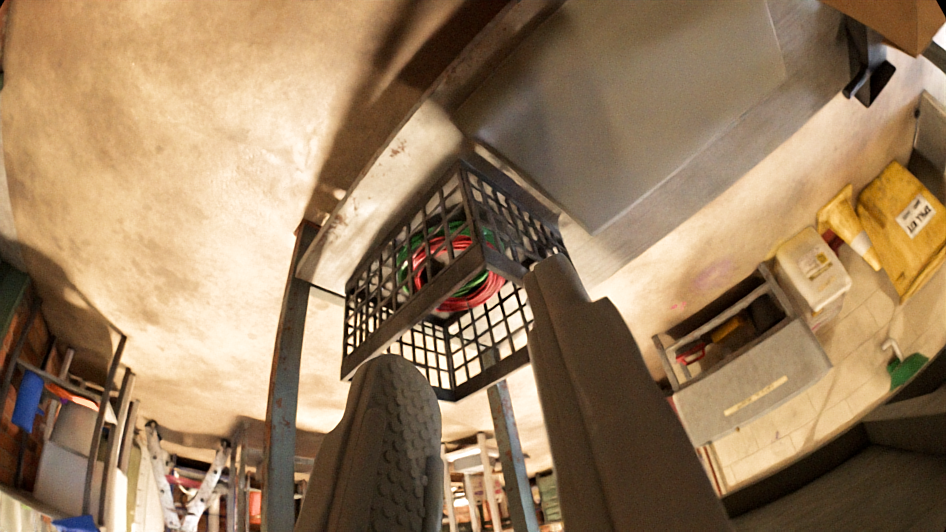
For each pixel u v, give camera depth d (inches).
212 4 16.83
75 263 29.44
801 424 53.65
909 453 6.23
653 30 17.26
